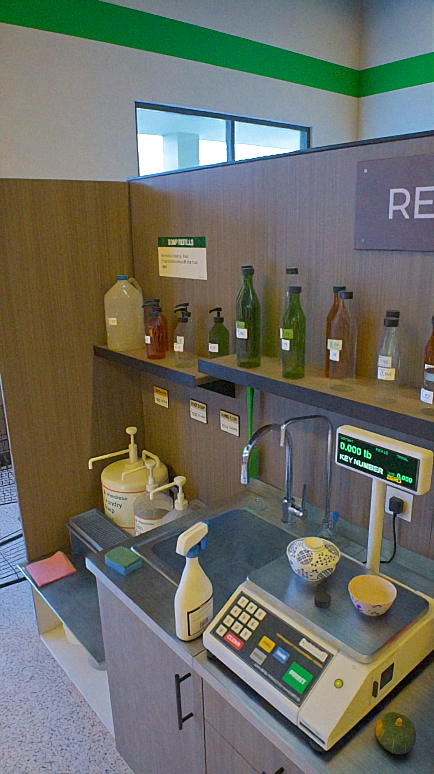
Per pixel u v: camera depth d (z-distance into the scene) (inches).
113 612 61.70
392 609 43.85
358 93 244.89
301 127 228.98
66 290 83.07
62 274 82.12
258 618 45.78
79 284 84.25
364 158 53.15
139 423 97.11
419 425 44.54
